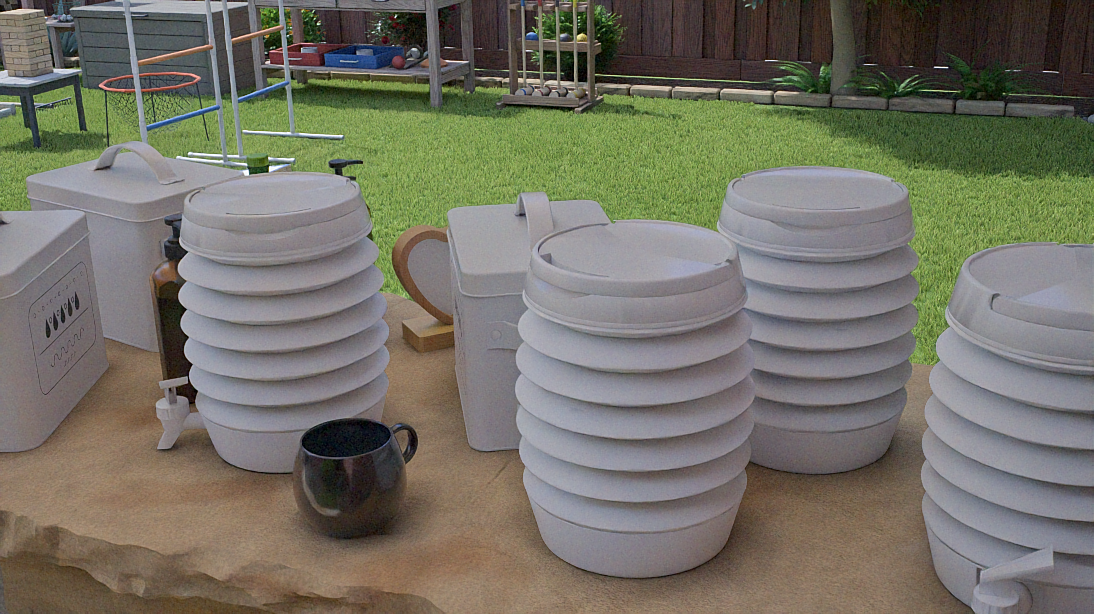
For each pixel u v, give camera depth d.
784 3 7.514
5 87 7.623
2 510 1.240
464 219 1.435
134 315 1.609
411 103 8.684
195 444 1.358
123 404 1.460
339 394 1.261
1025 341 0.930
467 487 1.253
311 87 9.317
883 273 1.191
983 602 0.958
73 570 1.300
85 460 1.329
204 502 1.238
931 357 4.346
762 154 7.089
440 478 1.272
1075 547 0.955
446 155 7.162
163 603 1.265
